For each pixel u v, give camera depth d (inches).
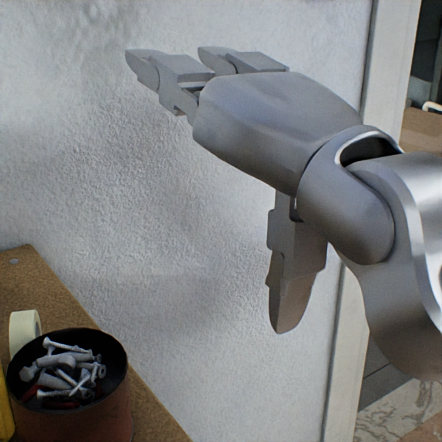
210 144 13.39
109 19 26.79
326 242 14.02
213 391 41.64
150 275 34.18
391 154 12.80
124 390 17.59
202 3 29.07
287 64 33.57
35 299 24.78
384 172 10.74
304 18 32.93
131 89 28.79
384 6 35.28
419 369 10.75
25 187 27.77
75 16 25.90
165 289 35.26
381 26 35.81
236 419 44.50
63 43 26.07
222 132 12.98
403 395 66.94
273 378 45.04
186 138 31.75
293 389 47.17
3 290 25.30
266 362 43.74
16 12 24.49
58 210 29.21
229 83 13.36
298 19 32.73
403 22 36.73
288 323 14.84
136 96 29.09
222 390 42.16
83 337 19.22
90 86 27.57
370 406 65.62
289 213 13.42
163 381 38.37
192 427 41.94
